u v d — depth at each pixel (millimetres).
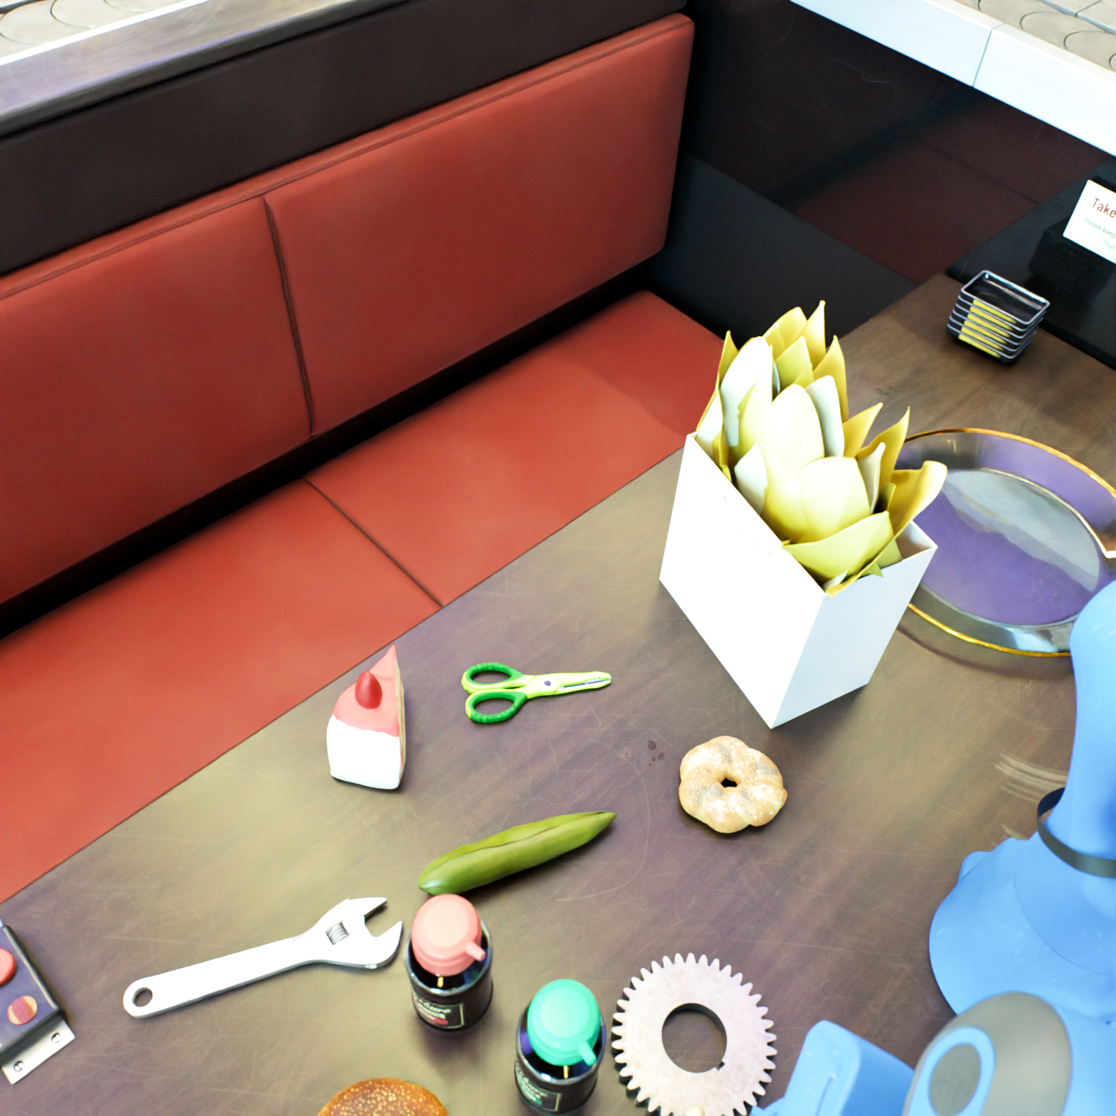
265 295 1246
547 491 1538
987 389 1302
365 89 1216
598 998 820
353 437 1595
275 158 1187
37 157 1001
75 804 1194
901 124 1394
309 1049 786
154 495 1314
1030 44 1203
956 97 1319
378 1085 748
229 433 1335
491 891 868
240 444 1360
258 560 1426
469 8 1249
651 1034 791
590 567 1089
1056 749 985
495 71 1336
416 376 1530
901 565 851
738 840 908
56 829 1174
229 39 1065
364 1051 787
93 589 1392
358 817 901
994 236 1380
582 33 1401
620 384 1696
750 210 1662
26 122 972
